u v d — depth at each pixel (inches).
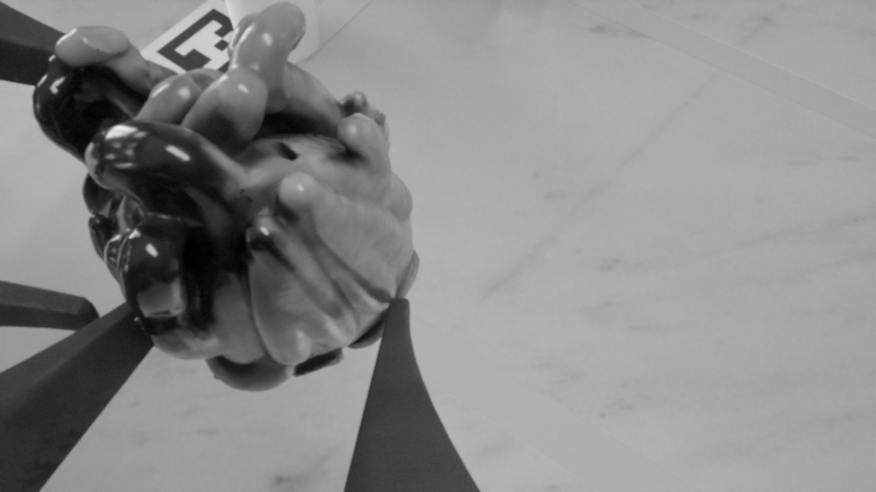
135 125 2.41
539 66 21.80
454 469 2.85
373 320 5.64
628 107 21.03
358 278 3.63
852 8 24.06
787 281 17.99
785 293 17.79
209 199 2.51
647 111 20.97
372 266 3.70
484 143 20.04
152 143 2.34
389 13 22.83
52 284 17.08
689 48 22.54
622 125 20.63
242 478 14.82
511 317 17.13
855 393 16.40
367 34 22.26
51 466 3.60
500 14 23.03
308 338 4.10
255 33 2.51
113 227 3.34
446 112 20.61
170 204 2.56
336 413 15.67
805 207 19.30
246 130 2.61
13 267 17.29
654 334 17.03
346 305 4.02
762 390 16.36
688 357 16.74
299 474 14.92
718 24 23.25
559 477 15.11
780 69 22.21
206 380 15.95
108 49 3.33
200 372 16.05
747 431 15.81
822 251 18.53
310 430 15.44
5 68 5.54
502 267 17.87
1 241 17.67
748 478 15.24
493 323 17.02
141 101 3.82
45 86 3.24
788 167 20.04
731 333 17.13
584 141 20.23
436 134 20.15
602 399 16.10
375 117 5.05
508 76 21.51
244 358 4.45
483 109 20.74
